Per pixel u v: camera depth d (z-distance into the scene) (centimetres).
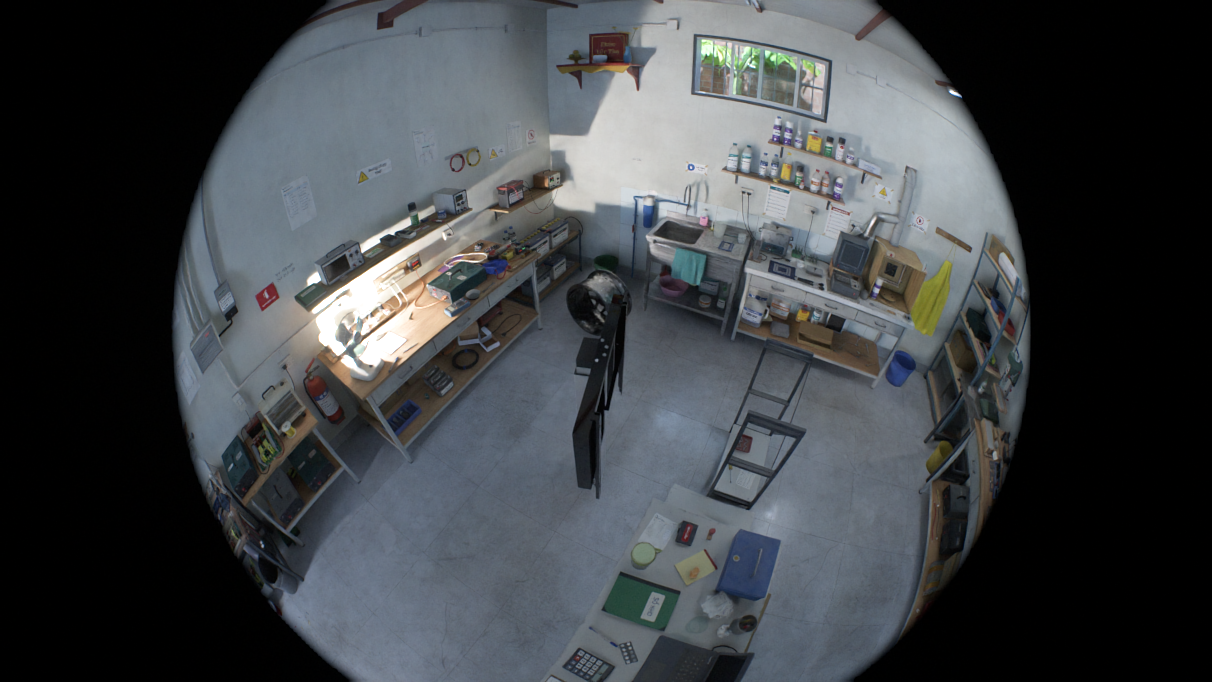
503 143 302.4
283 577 117.9
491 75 253.0
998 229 157.6
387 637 127.1
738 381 292.7
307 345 191.2
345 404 231.9
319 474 175.7
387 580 158.9
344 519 185.2
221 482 107.7
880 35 118.9
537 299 321.6
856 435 241.4
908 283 245.8
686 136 295.2
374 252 210.3
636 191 352.2
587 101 314.9
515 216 357.0
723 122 271.5
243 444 137.8
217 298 112.8
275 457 141.5
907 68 145.0
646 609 103.8
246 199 118.3
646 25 241.1
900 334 237.3
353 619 129.0
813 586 156.5
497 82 262.6
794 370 300.8
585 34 269.2
